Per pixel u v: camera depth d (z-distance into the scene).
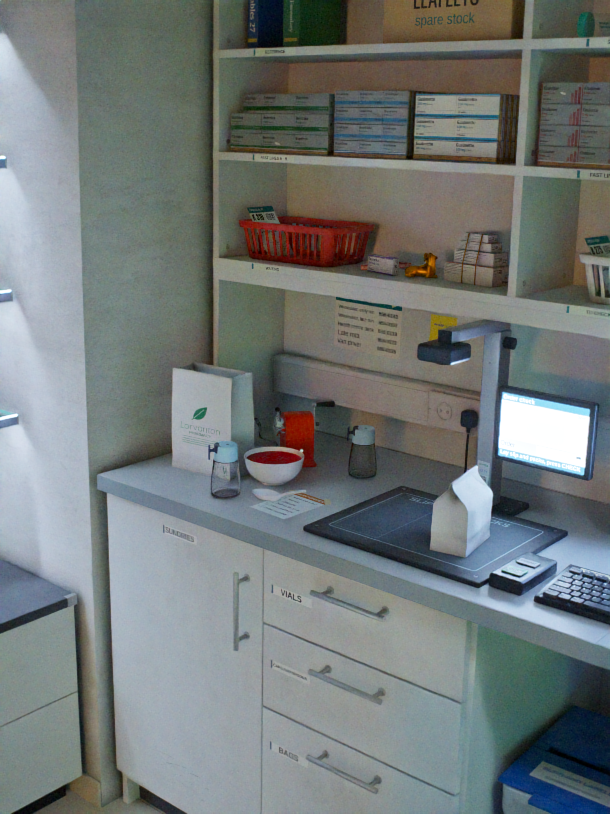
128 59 2.400
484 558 2.047
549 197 2.195
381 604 2.057
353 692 2.092
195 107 2.581
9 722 2.546
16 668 2.530
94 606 2.620
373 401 2.705
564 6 2.106
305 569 2.172
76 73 2.300
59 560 2.678
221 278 2.683
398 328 2.673
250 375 2.501
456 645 1.957
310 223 2.737
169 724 2.564
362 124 2.355
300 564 2.178
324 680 2.139
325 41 2.539
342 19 2.614
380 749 2.128
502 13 2.090
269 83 2.706
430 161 2.227
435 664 1.997
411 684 2.047
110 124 2.395
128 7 2.373
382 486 2.481
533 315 2.136
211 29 2.574
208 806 2.525
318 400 2.826
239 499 2.377
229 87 2.602
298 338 2.895
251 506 2.332
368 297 2.396
